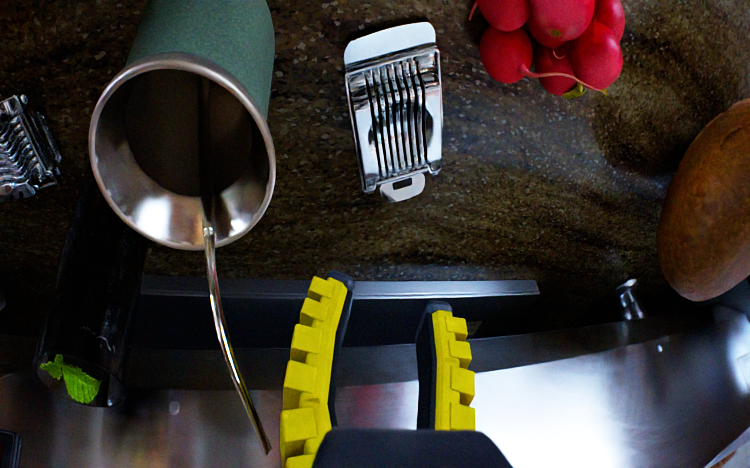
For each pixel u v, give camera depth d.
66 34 0.196
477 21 0.252
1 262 0.301
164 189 0.178
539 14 0.194
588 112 0.321
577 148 0.350
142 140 0.171
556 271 0.497
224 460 0.251
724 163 0.282
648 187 0.415
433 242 0.404
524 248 0.444
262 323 0.412
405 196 0.344
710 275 0.309
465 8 0.245
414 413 0.309
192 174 0.192
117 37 0.209
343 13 0.235
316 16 0.233
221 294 0.371
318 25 0.237
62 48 0.201
